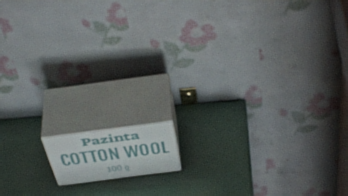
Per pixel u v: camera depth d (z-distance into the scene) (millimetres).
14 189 1097
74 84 1143
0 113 1189
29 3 1036
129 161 1062
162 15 1049
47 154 1043
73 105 1051
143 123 1013
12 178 1112
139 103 1038
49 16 1052
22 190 1094
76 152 1043
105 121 1024
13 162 1132
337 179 1259
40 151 1140
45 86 1146
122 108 1036
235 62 1109
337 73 1123
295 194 1325
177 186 1065
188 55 1100
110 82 1073
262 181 1301
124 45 1088
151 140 1034
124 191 1070
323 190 1317
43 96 1161
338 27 928
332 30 1065
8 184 1105
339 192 1245
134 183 1078
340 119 1154
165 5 1037
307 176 1290
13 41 1084
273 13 1045
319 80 1133
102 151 1044
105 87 1067
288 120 1194
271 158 1258
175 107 1166
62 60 1109
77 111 1043
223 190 1050
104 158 1054
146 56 1102
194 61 1108
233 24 1059
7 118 1196
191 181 1068
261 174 1288
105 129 1015
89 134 1019
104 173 1077
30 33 1074
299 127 1205
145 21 1056
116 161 1060
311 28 1063
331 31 1066
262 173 1286
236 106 1152
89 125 1022
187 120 1145
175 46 1088
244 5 1035
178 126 1140
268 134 1217
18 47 1092
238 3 1033
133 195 1064
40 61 1111
